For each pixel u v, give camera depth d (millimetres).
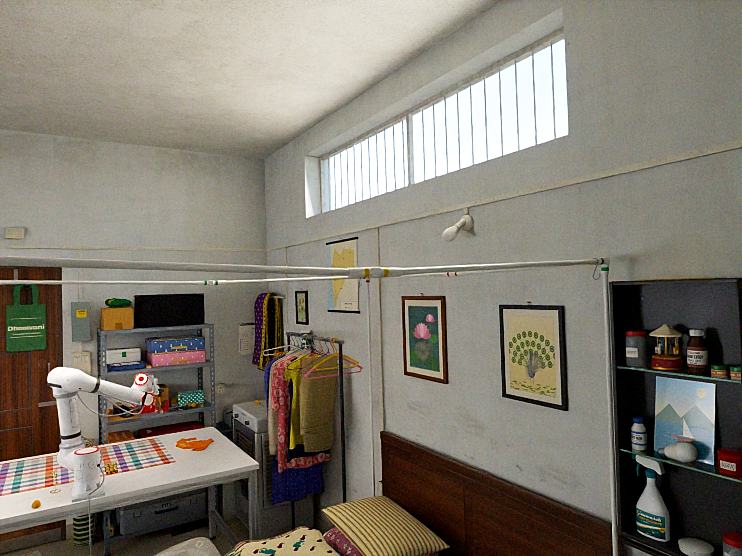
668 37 1595
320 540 2428
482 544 2256
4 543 3585
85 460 2519
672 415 1578
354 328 3324
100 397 3945
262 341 4296
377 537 2276
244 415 3764
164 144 4172
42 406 3740
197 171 4404
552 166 1980
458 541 2393
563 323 1934
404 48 2615
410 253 2786
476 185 2341
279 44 2534
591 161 1834
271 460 3594
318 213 4013
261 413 3699
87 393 3898
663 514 1554
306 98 3262
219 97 3201
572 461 1916
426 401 2679
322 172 4012
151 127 3736
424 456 2612
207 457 3104
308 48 2586
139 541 3741
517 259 2137
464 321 2421
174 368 3825
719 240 1479
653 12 1635
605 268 1675
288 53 2634
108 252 4012
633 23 1692
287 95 3202
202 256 4401
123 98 3168
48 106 3259
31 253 3738
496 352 2246
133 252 4109
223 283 2521
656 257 1638
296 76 2921
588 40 1838
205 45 2521
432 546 2274
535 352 2048
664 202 1614
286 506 3640
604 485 1803
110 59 2637
